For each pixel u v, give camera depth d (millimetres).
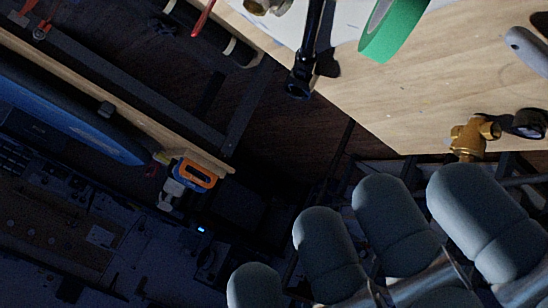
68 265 4218
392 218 115
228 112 3906
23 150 3648
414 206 118
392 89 745
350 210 4147
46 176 4159
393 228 114
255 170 5187
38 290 4091
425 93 715
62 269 4193
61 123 1990
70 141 4269
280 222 4987
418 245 111
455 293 103
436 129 800
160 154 2179
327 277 127
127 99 1829
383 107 809
